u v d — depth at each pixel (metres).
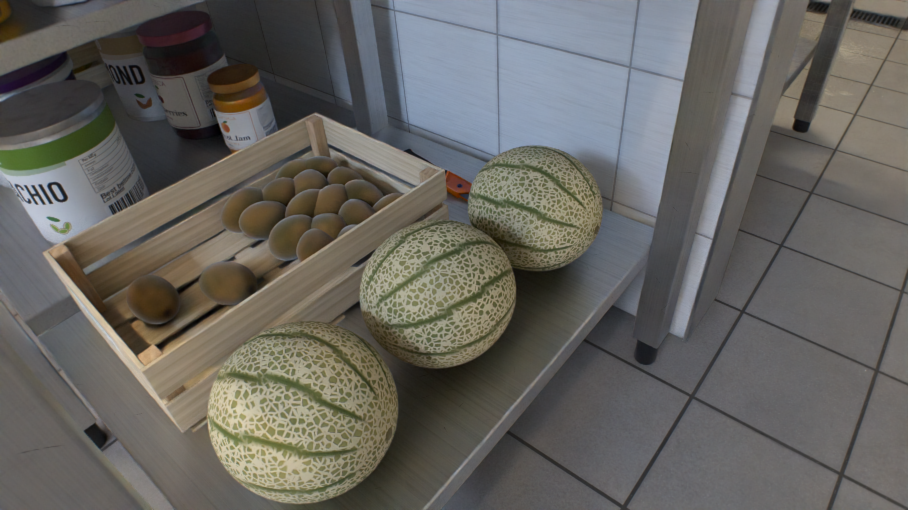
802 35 1.742
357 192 0.720
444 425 0.545
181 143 0.988
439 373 0.591
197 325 0.649
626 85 0.713
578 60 0.738
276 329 0.472
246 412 0.417
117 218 0.659
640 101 0.712
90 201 0.752
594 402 0.808
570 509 0.695
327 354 0.444
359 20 0.855
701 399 0.800
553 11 0.722
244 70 0.888
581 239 0.622
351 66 0.908
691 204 0.645
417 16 0.876
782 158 1.238
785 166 1.214
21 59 0.577
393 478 0.507
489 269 0.529
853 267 0.975
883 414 0.761
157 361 0.489
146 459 0.533
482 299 0.518
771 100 0.678
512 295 0.552
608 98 0.740
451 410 0.557
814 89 1.242
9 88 0.806
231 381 0.435
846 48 1.657
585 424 0.782
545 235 0.606
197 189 0.723
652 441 0.757
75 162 0.717
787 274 0.973
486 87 0.865
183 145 0.982
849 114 1.367
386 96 1.029
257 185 0.790
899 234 1.032
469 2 0.799
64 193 0.728
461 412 0.555
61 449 0.157
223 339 0.535
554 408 0.804
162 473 0.521
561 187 0.607
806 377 0.815
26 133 0.669
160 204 0.693
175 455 0.535
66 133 0.696
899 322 0.878
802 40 1.224
